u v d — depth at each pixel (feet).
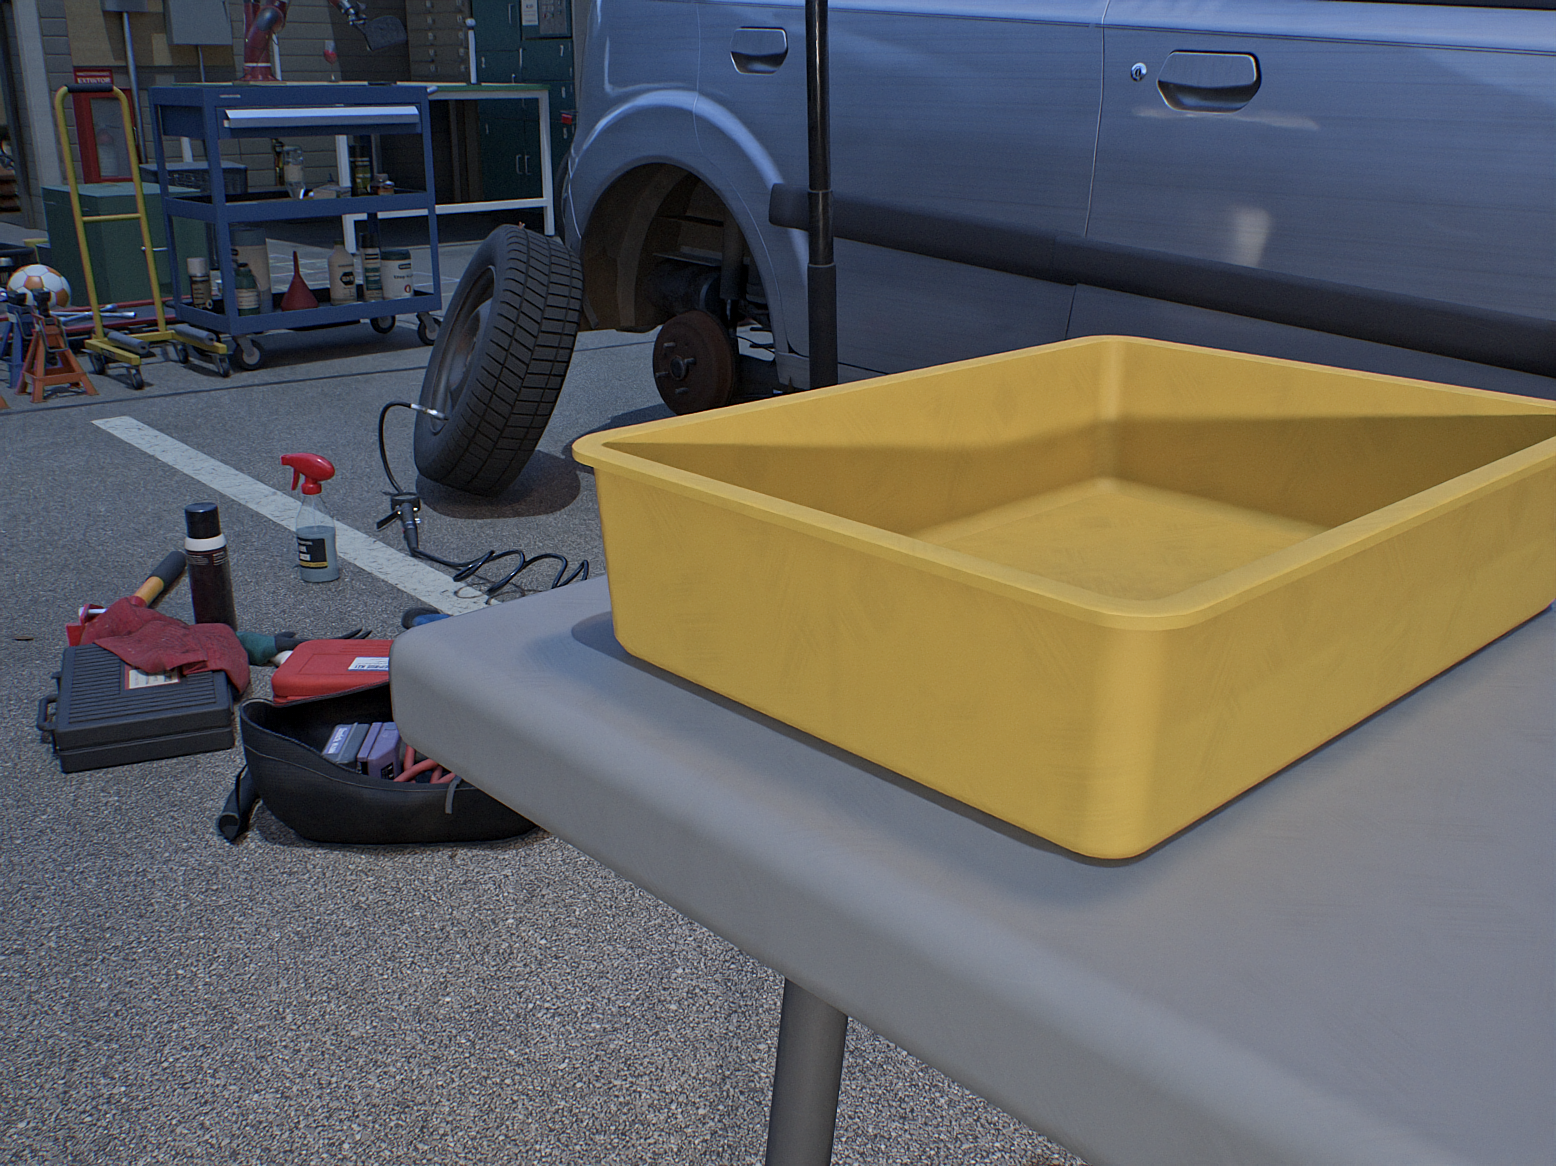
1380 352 6.509
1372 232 6.437
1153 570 1.811
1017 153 7.727
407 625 8.229
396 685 1.646
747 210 9.187
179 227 18.961
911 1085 4.661
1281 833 1.217
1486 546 1.491
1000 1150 4.381
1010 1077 1.066
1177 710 1.128
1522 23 5.992
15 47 27.442
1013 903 1.114
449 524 10.329
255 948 5.368
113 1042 4.845
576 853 6.028
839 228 8.688
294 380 15.014
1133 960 1.043
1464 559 1.459
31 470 11.669
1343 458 1.897
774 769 1.325
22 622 8.490
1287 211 6.699
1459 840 1.206
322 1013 5.001
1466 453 1.783
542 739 1.447
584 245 10.690
